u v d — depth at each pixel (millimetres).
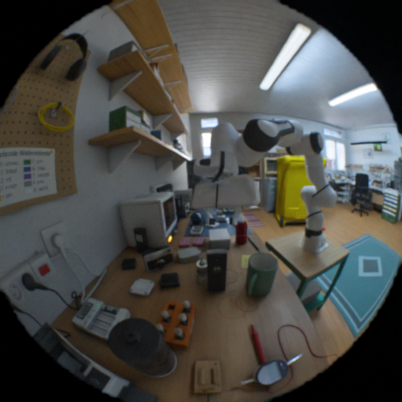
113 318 216
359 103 994
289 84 1567
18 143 114
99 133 435
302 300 602
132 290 327
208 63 1345
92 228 406
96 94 368
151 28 409
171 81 1150
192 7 380
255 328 200
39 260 160
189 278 397
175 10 409
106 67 321
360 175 1762
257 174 3435
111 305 268
